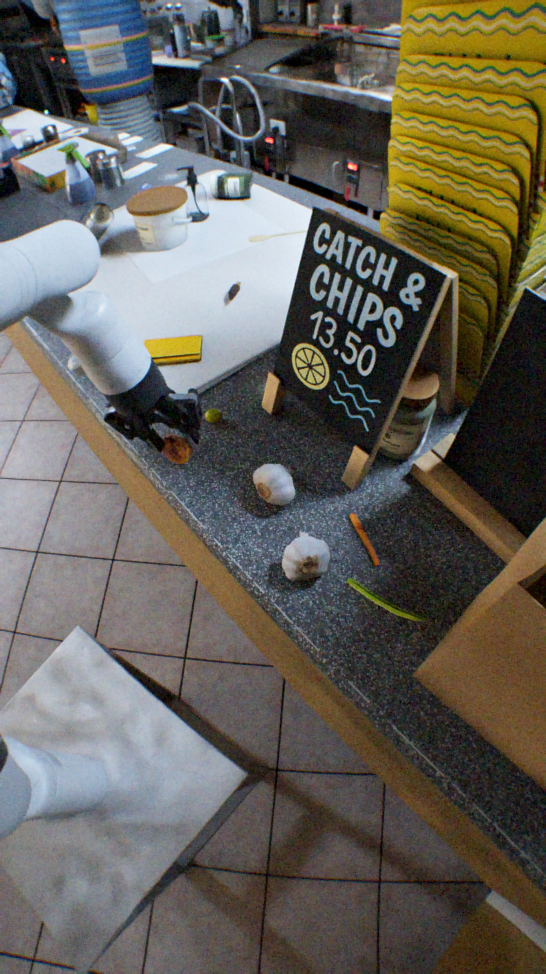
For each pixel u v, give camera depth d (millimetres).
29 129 1883
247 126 2440
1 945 980
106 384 532
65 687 718
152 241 1017
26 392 2086
